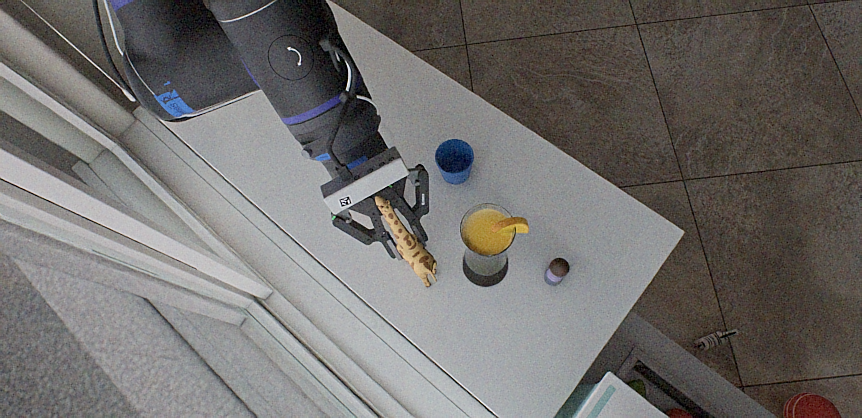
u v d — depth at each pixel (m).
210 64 0.569
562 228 0.684
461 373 0.629
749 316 1.370
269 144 0.773
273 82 0.486
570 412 0.632
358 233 0.613
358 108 0.520
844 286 1.374
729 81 1.636
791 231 1.442
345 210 0.604
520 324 0.644
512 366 0.626
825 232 1.432
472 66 1.745
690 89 1.638
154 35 0.554
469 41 1.784
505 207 0.702
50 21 1.153
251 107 0.801
